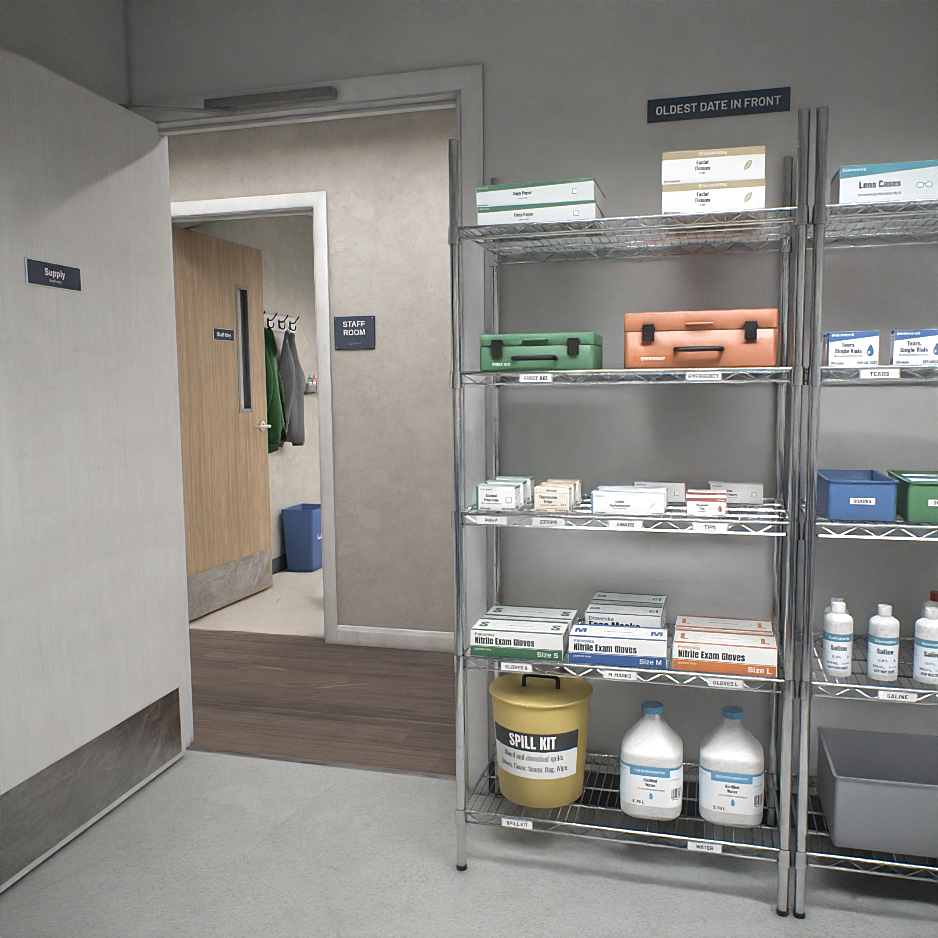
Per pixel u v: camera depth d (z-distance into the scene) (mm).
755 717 2423
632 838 2370
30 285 2194
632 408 2428
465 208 2486
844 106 2213
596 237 2185
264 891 2138
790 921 1998
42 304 2236
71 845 2363
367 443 4063
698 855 2281
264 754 2936
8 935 1976
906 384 2239
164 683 2794
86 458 2410
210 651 4097
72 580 2361
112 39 2662
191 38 2667
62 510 2319
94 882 2185
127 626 2601
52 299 2271
